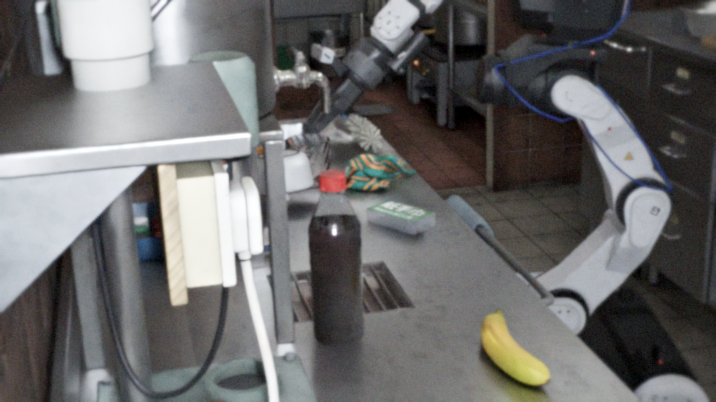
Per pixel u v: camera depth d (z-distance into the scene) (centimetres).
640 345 268.4
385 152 205.8
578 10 236.3
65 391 102.2
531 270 365.0
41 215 72.1
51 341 114.4
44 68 147.3
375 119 567.9
